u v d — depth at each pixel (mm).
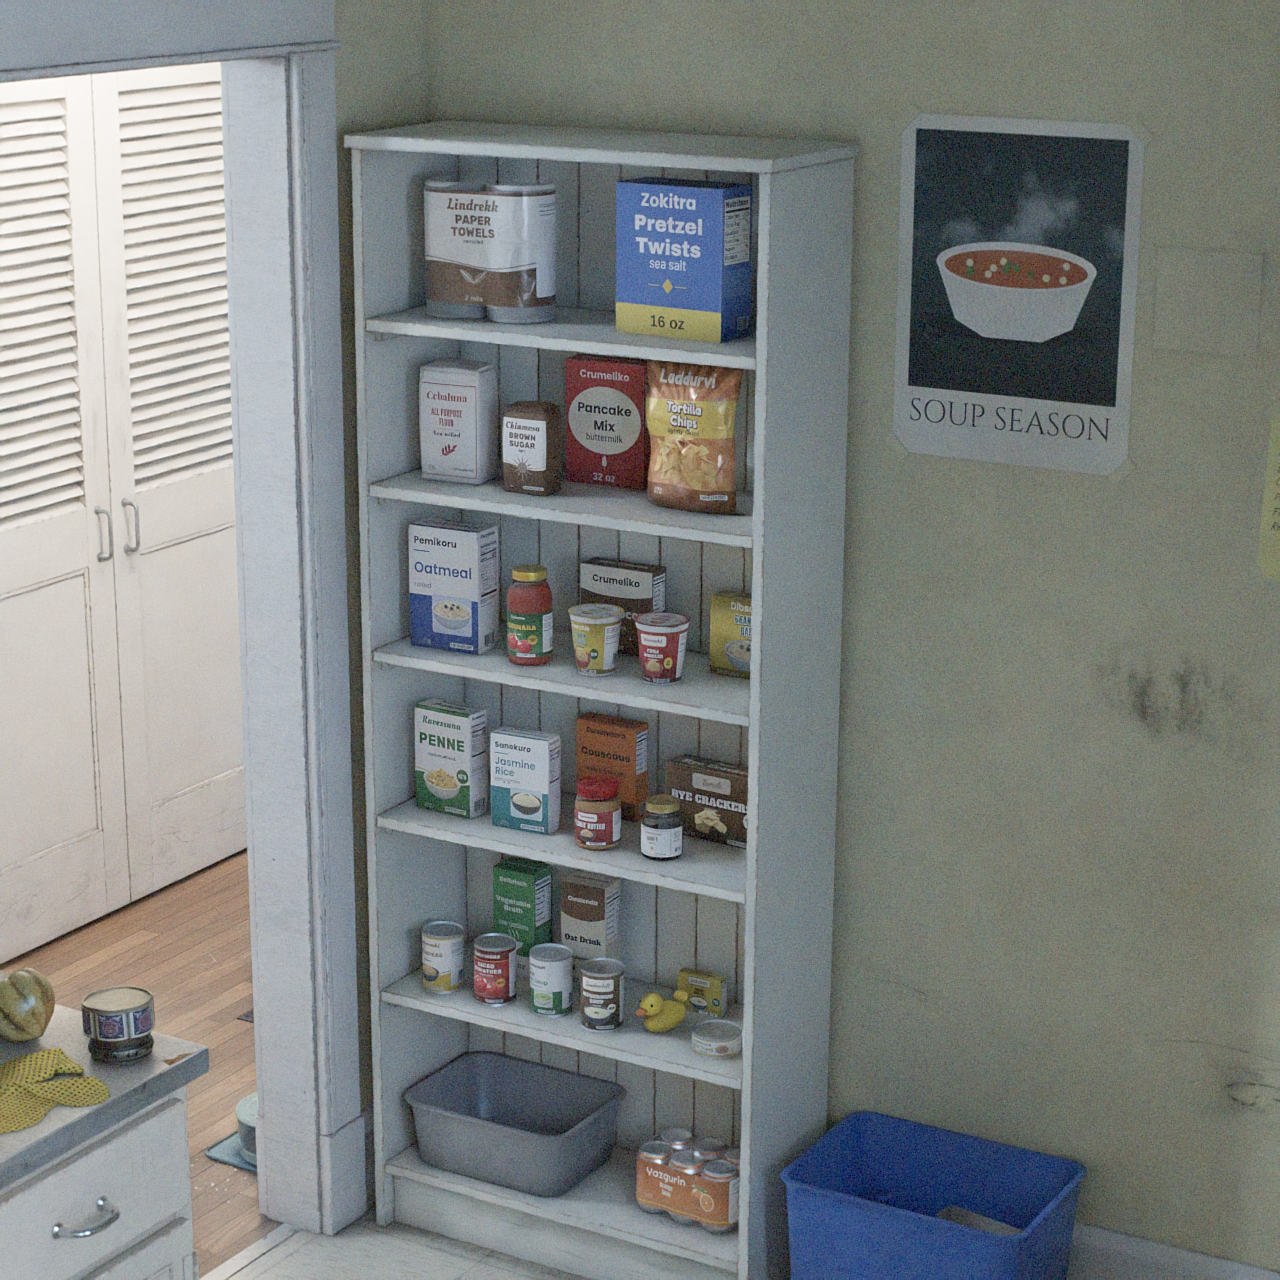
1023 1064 4603
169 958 6267
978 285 4297
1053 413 4283
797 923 4566
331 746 4757
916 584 4486
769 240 4110
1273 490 4127
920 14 4235
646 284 4352
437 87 4732
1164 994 4433
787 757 4435
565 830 4717
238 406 4612
